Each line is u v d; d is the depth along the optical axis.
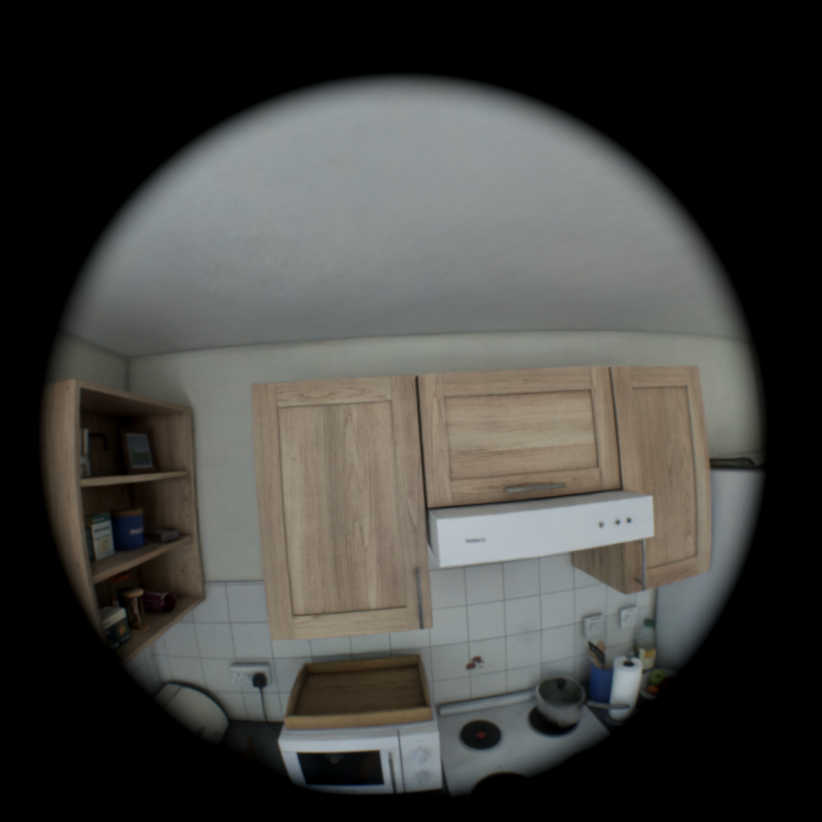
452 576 1.175
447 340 1.233
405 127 0.386
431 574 1.170
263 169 0.433
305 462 0.865
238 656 1.104
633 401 0.941
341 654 1.131
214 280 0.722
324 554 0.855
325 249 0.660
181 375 1.156
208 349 1.169
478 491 0.885
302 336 1.145
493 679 1.163
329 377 1.195
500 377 0.907
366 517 0.868
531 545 0.755
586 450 0.921
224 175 0.429
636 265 0.760
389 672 1.038
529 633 1.182
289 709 0.817
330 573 0.853
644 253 0.701
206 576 1.123
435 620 1.162
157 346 1.073
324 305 0.922
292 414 0.870
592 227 0.615
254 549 1.141
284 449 0.863
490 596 1.180
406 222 0.595
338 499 0.866
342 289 0.839
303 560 0.851
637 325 1.212
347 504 0.867
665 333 1.304
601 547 1.021
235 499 1.146
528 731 0.977
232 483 1.149
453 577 1.175
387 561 0.865
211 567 1.126
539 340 1.258
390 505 0.874
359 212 0.557
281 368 1.184
